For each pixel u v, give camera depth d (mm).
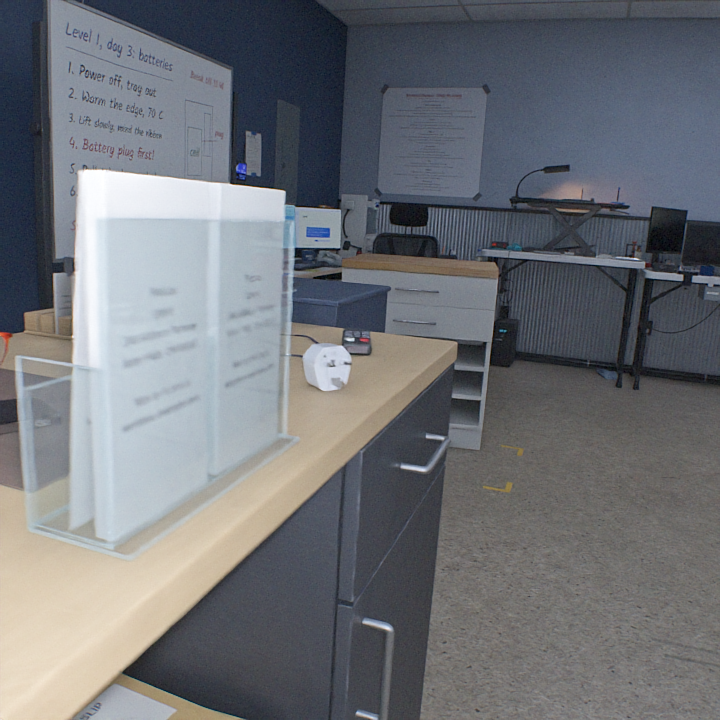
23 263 2702
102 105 2369
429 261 3437
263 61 4350
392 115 5627
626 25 4888
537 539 2426
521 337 5608
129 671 828
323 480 559
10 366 766
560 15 4948
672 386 4991
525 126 5284
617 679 1672
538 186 5340
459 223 5598
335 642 712
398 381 804
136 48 2495
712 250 4839
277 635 734
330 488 674
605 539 2451
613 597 2059
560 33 5058
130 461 381
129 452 379
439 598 2011
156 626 343
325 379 741
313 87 5137
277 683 748
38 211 2173
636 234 5136
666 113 4914
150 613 336
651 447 3537
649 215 5096
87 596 328
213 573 396
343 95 5735
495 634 1844
